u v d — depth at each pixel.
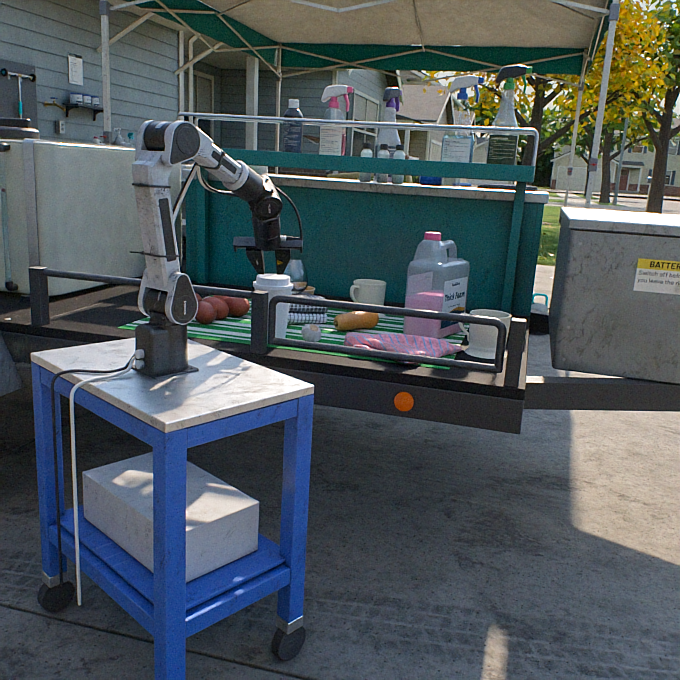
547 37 6.202
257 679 1.290
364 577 1.627
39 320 1.670
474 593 1.594
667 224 1.547
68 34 6.656
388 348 1.538
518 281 2.143
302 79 12.237
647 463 2.404
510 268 2.105
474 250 2.155
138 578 1.205
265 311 1.530
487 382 1.435
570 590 1.630
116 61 7.444
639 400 1.608
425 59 6.713
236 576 1.226
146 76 8.017
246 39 6.319
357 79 13.431
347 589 1.578
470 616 1.511
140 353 1.213
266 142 12.655
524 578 1.666
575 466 2.338
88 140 7.149
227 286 2.356
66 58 6.679
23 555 1.636
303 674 1.310
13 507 1.851
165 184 1.157
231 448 2.305
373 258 2.243
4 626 1.389
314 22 6.492
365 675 1.317
